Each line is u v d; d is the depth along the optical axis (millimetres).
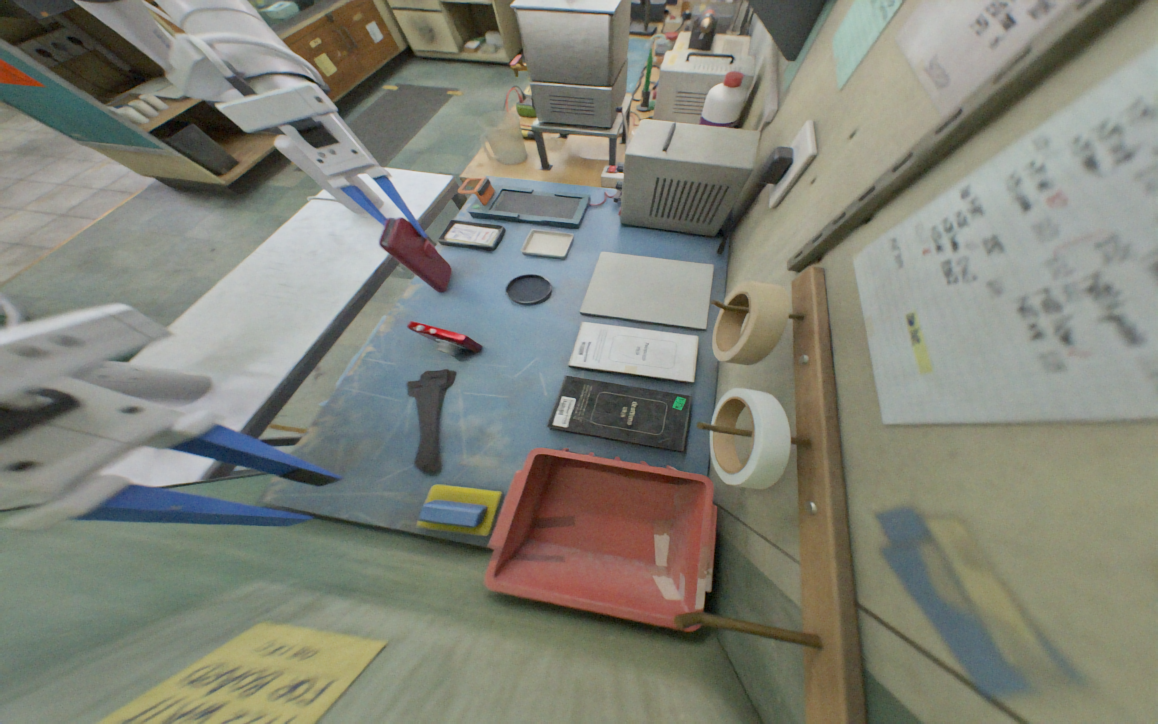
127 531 279
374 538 340
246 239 1612
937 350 140
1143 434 82
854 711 131
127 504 149
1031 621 93
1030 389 105
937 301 146
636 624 264
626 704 186
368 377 440
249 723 143
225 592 224
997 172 134
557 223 572
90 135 1440
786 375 263
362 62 2222
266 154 1825
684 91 682
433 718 159
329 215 786
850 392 187
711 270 519
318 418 412
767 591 217
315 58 1944
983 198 137
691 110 719
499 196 606
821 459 181
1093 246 99
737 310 242
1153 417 80
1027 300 112
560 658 213
